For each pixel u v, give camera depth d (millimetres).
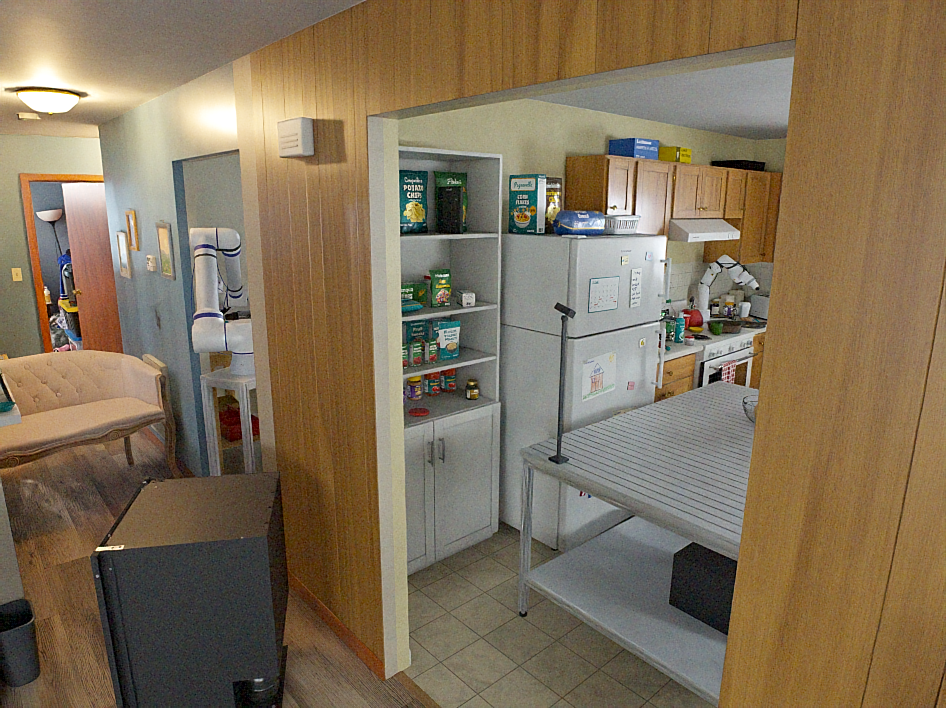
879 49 891
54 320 7340
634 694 2328
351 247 2098
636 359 3352
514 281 3209
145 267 4202
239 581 2025
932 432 913
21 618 2414
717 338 4372
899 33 868
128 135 4077
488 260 3139
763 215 5155
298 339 2515
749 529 1161
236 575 2018
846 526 1026
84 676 2369
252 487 2358
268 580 2047
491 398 3277
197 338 3295
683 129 4697
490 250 3117
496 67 1477
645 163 3894
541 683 2385
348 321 2186
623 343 3241
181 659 2042
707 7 1074
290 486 2807
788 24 980
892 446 957
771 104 3602
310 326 2416
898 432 948
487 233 3034
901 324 924
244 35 2225
